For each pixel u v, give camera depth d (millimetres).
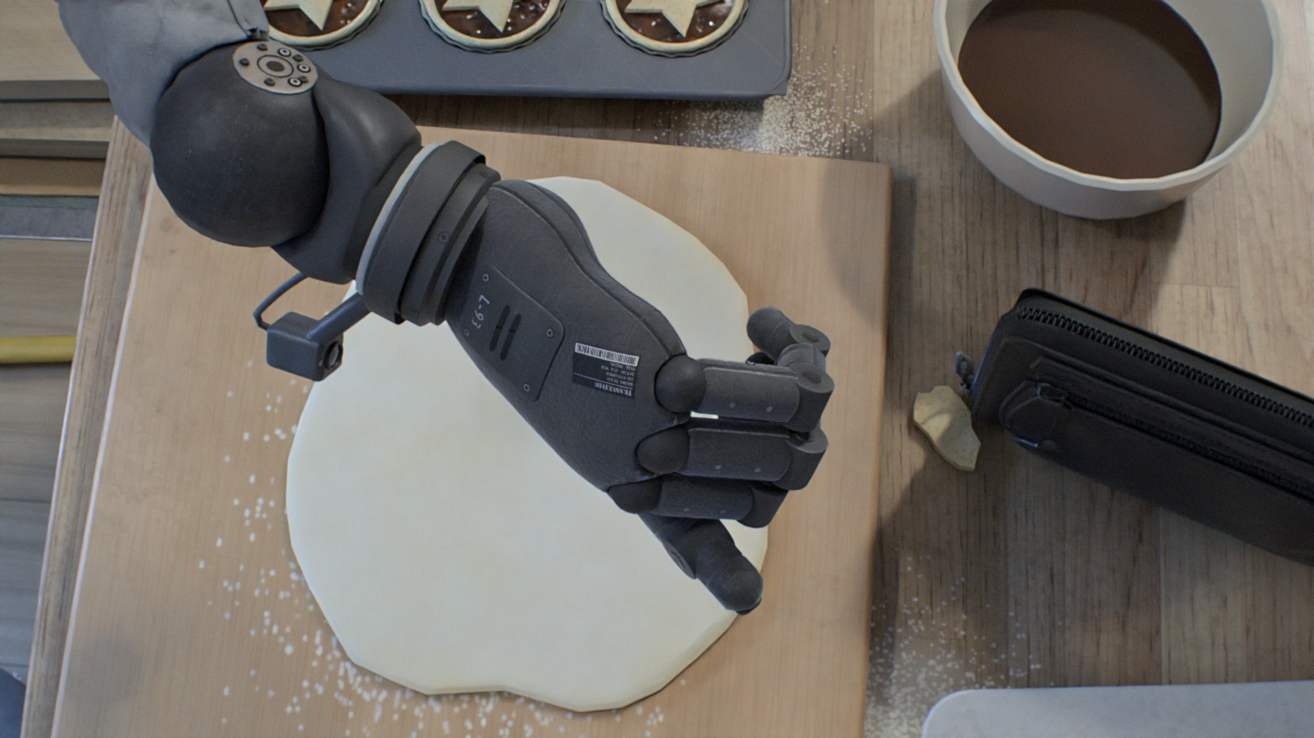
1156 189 893
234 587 898
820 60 1010
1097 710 875
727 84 982
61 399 1925
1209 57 976
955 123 997
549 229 728
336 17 995
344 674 884
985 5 985
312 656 887
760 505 749
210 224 748
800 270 952
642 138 995
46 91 1929
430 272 731
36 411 1920
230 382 933
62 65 1915
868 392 930
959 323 960
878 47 1013
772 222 961
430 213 727
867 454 920
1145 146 959
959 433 934
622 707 878
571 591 893
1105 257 972
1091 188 897
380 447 917
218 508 911
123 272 970
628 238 953
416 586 894
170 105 743
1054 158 956
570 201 960
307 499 908
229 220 744
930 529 924
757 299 947
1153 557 918
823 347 749
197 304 947
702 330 937
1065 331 838
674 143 994
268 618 893
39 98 1969
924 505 928
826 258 954
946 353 954
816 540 905
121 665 885
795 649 888
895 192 984
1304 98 1004
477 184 739
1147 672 899
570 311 719
